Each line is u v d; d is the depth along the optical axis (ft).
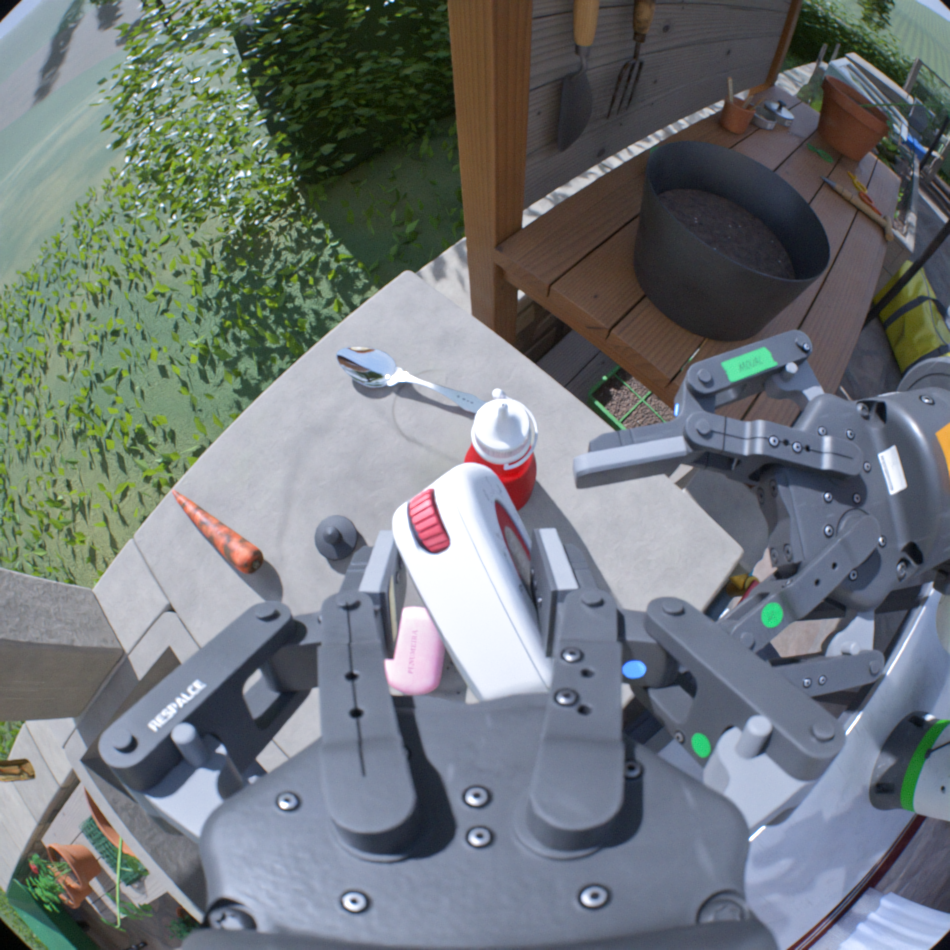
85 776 1.252
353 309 5.268
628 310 1.861
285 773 0.192
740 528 1.732
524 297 3.458
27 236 7.061
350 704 0.223
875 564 0.403
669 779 0.188
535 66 1.273
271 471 1.682
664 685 0.328
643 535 1.578
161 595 1.544
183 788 0.182
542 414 1.719
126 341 5.369
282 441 1.717
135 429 4.921
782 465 0.460
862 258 2.013
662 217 1.423
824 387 1.738
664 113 2.166
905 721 1.186
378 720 0.213
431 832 0.165
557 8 1.045
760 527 1.730
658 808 0.172
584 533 1.587
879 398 0.433
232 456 1.706
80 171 7.731
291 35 3.212
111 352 5.334
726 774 0.205
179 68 2.749
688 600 1.503
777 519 0.476
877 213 2.156
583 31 1.108
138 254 5.675
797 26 7.942
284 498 1.650
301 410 1.753
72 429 4.985
